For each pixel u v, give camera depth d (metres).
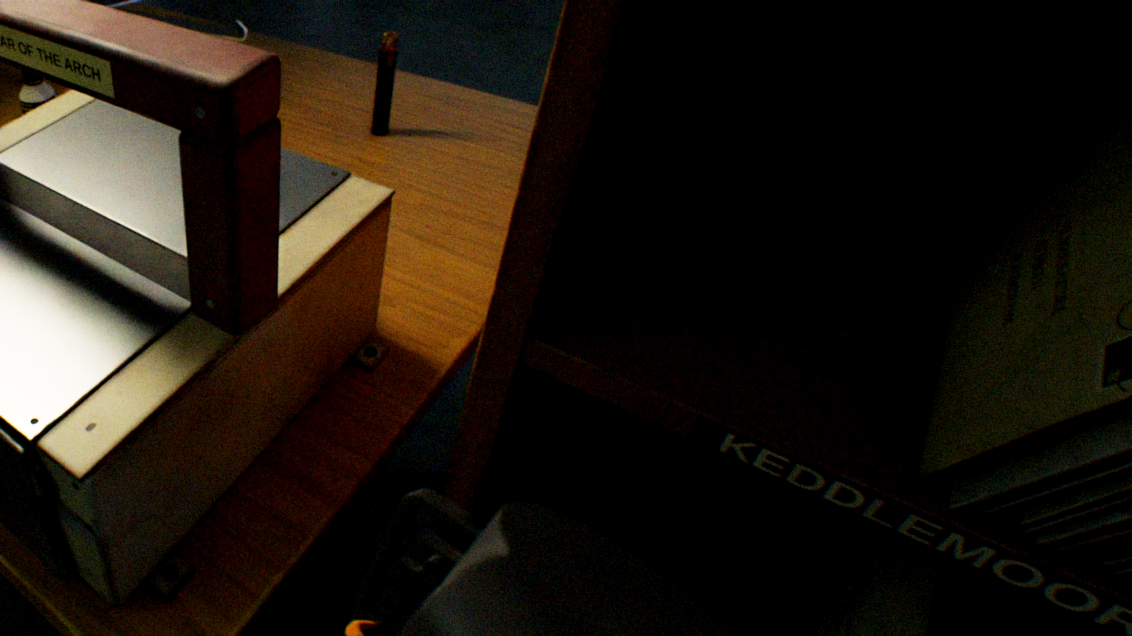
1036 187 0.357
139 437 0.490
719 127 0.478
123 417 0.491
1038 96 0.390
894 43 0.417
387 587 0.262
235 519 0.618
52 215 0.679
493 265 0.826
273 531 0.607
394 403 0.694
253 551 0.595
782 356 0.335
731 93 0.482
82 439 0.481
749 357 0.336
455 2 3.365
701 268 0.382
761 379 0.326
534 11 3.216
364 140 1.047
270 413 0.636
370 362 0.724
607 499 0.607
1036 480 0.254
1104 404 0.237
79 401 0.506
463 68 2.879
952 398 0.298
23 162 0.749
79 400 0.506
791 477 0.302
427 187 0.948
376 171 0.986
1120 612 0.249
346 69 1.217
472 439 0.414
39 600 0.584
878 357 0.330
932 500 0.278
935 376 0.319
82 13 0.521
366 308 0.712
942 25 0.401
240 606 0.563
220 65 0.438
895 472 0.288
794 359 0.333
